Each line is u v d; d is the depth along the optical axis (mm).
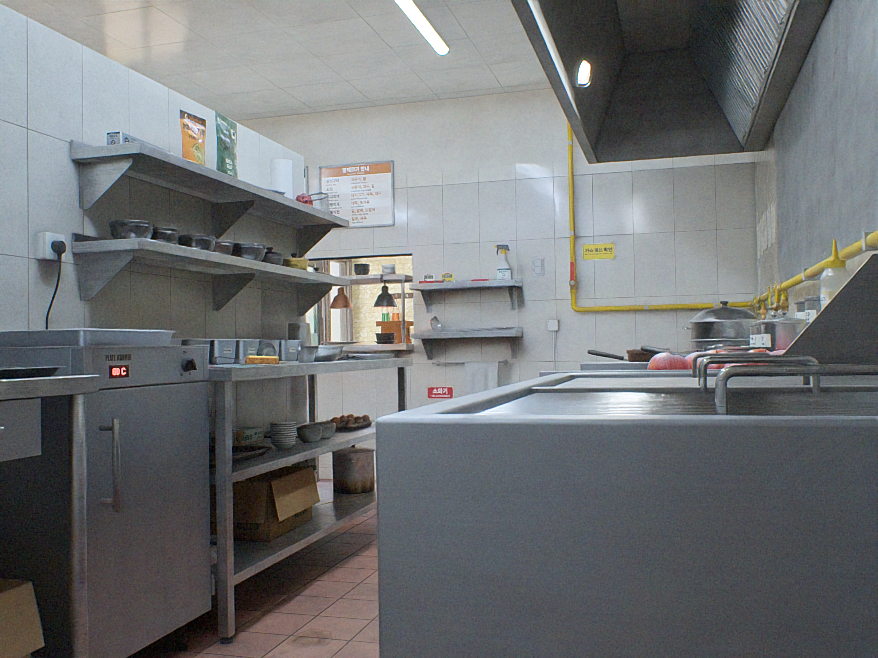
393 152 5695
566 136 5371
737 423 439
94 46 4508
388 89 5362
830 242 2668
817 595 426
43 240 2563
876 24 2007
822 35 2710
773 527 433
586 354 5317
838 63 2468
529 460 468
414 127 5656
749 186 5060
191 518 2434
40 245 2565
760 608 434
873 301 1136
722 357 789
